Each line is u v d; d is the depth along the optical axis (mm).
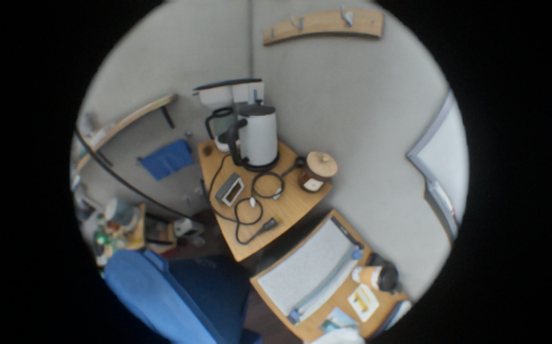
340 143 276
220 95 275
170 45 142
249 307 441
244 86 292
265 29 202
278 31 182
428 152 69
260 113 240
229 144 244
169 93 286
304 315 128
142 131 289
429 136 59
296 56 224
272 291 192
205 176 366
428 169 73
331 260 246
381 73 95
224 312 146
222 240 845
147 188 459
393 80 82
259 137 287
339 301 147
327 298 159
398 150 136
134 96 176
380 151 178
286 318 131
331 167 256
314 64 203
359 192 274
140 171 374
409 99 74
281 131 508
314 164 261
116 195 276
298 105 341
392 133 137
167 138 410
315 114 303
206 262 413
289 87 326
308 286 197
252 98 339
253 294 532
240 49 317
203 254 724
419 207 101
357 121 201
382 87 110
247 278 572
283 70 297
